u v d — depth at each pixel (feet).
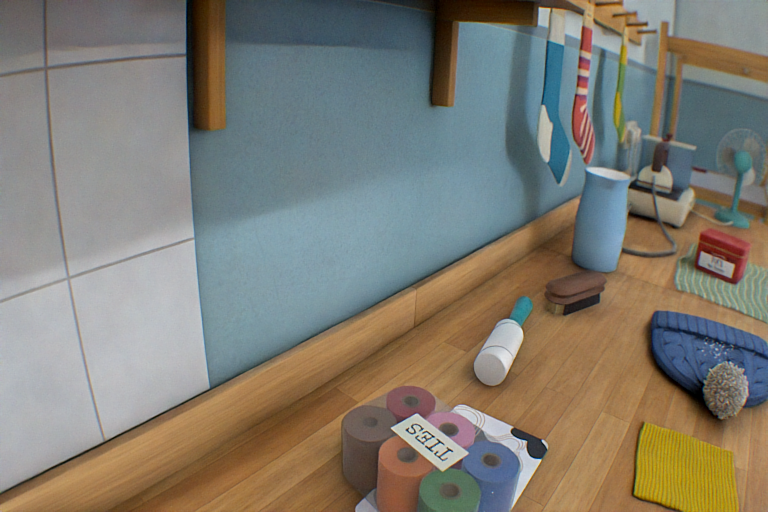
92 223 1.184
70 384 1.219
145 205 1.299
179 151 1.343
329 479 1.581
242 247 1.653
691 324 2.388
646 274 3.315
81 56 1.042
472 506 1.247
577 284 2.715
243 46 1.448
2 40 0.870
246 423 1.750
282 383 1.853
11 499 1.068
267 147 1.630
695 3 7.150
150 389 1.444
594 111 4.391
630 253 3.666
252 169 1.605
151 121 1.248
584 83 3.305
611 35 4.407
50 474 1.182
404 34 2.024
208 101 1.309
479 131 2.719
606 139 4.947
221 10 1.251
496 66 2.704
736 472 1.547
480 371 2.096
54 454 1.207
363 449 1.483
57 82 1.012
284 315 1.889
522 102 3.077
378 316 2.243
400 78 2.077
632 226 4.369
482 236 3.056
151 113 1.242
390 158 2.161
